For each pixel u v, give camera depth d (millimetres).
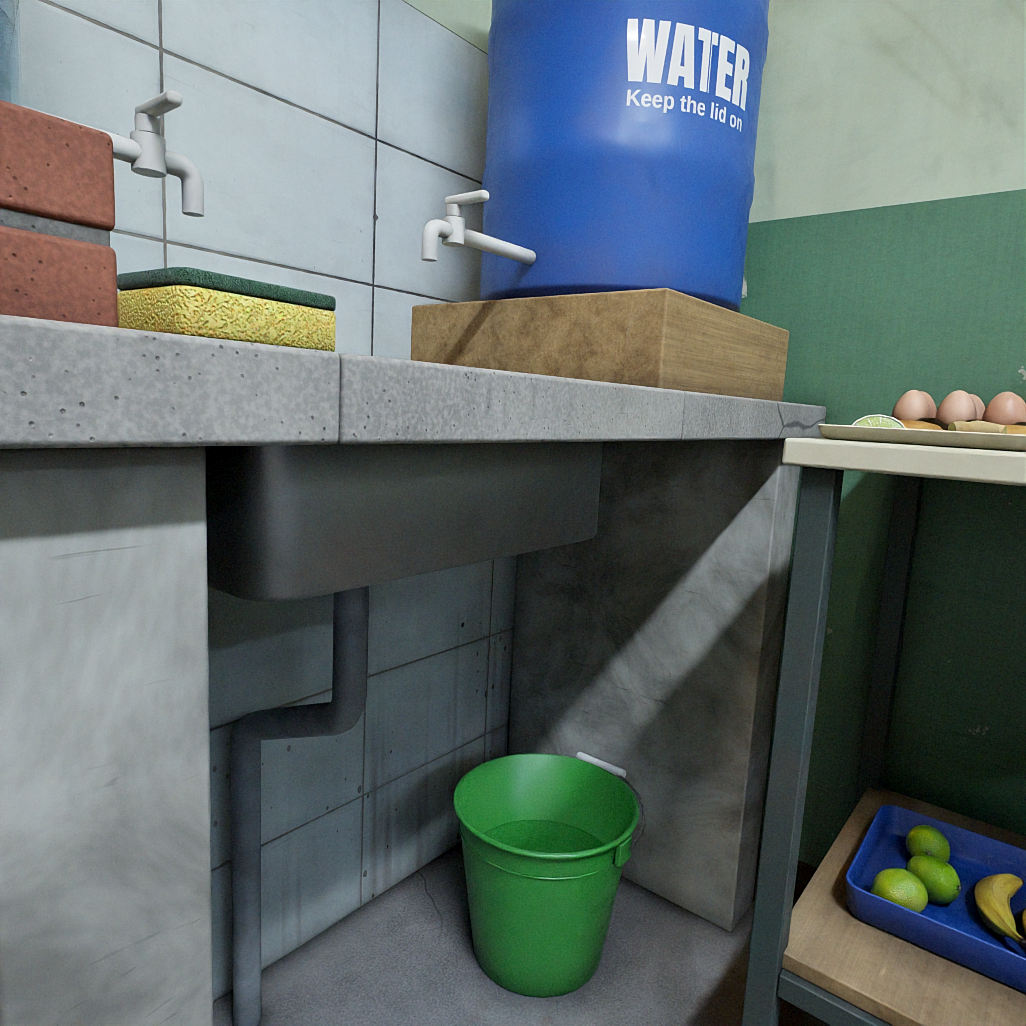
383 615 1127
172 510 349
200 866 386
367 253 1012
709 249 866
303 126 909
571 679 1316
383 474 516
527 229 877
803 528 659
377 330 1044
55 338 274
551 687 1347
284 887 1044
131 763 349
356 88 962
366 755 1138
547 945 982
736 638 1107
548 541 691
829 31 1048
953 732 1021
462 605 1274
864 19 1018
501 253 829
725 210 873
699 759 1164
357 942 1096
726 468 1095
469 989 1018
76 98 711
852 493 1080
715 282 881
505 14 882
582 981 1028
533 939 980
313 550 477
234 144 842
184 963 386
